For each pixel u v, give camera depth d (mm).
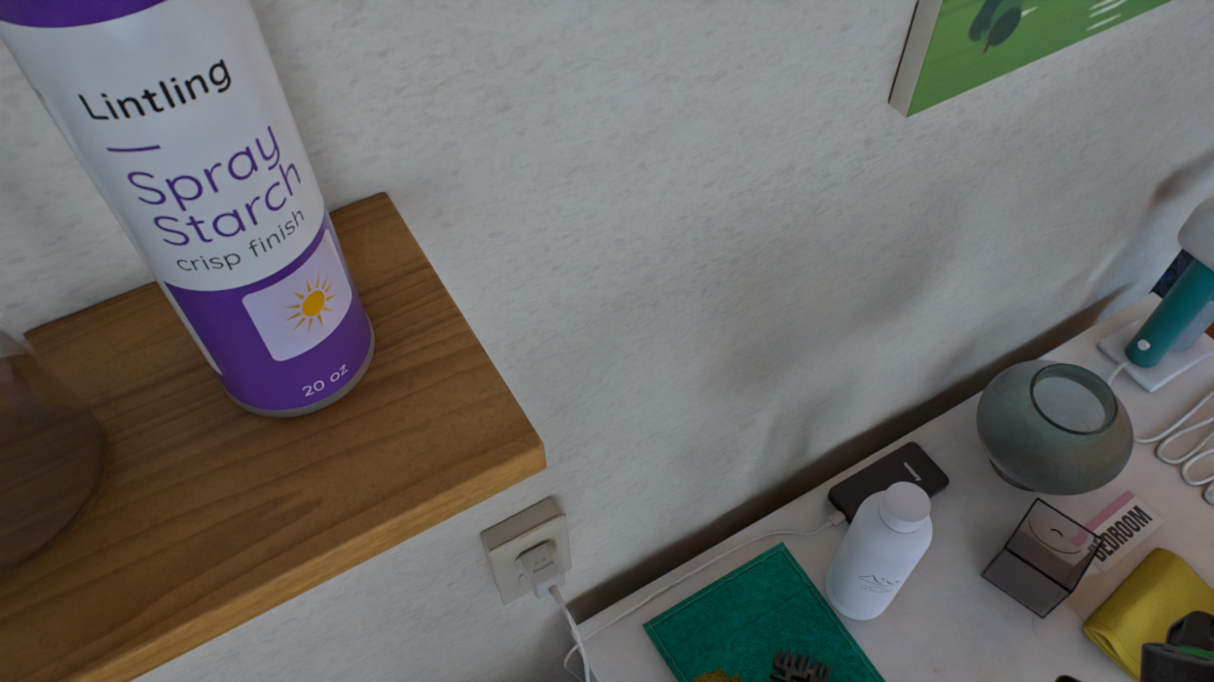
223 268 284
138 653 300
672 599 969
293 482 336
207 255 278
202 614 306
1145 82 796
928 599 962
